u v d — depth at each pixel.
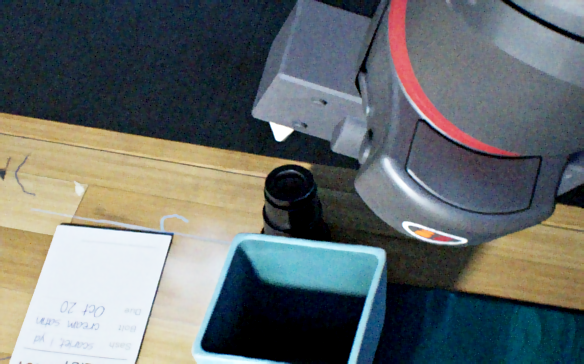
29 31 2.553
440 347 0.927
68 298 0.987
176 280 0.987
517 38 0.429
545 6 0.423
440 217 0.530
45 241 1.022
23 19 2.575
